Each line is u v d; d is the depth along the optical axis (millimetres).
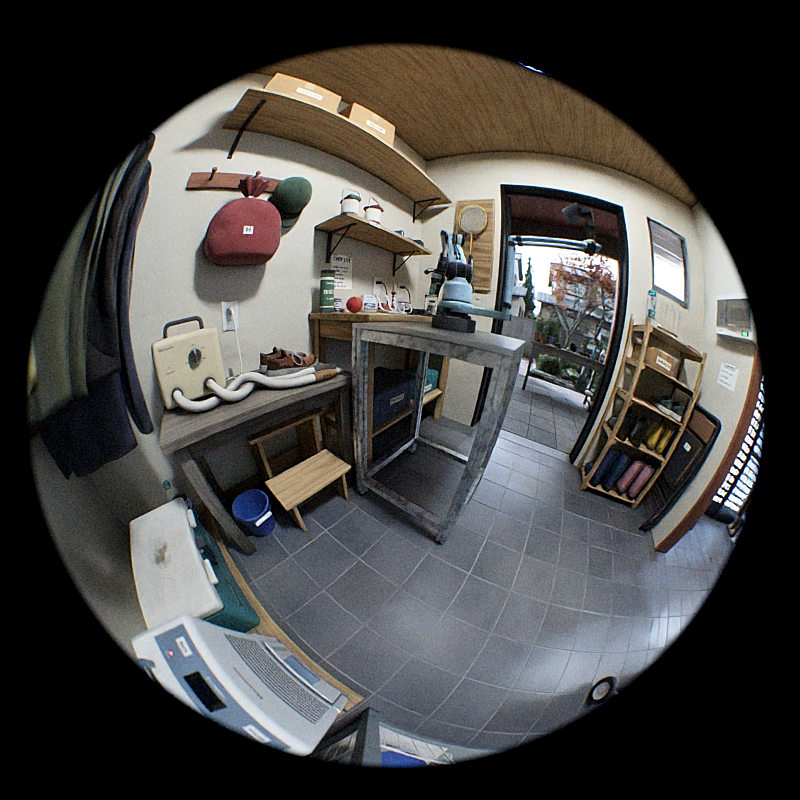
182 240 316
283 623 374
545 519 828
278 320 812
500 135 425
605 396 956
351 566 650
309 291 878
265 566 566
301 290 842
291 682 111
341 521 845
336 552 698
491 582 575
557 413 2071
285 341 881
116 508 250
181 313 450
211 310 549
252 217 412
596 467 880
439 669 270
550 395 2646
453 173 930
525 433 1633
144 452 417
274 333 820
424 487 1079
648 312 485
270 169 386
